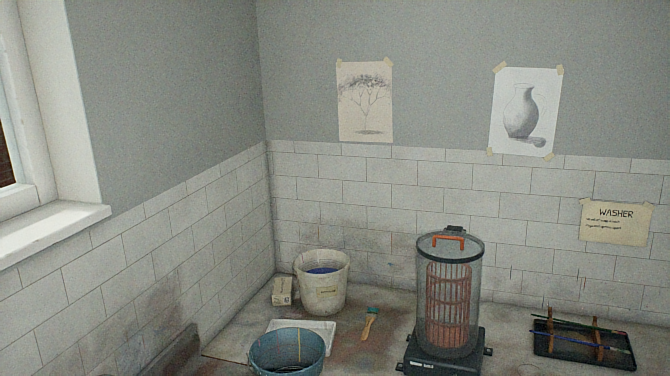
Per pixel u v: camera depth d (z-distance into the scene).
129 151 1.378
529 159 1.795
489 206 1.895
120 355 1.405
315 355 1.541
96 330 1.315
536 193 1.823
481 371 1.629
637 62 1.595
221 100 1.781
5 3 1.165
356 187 2.050
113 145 1.322
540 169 1.793
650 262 1.768
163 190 1.524
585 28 1.613
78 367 1.266
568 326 1.826
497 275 1.969
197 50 1.628
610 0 1.568
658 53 1.569
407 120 1.896
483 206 1.902
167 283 1.575
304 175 2.111
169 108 1.521
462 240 1.485
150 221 1.480
